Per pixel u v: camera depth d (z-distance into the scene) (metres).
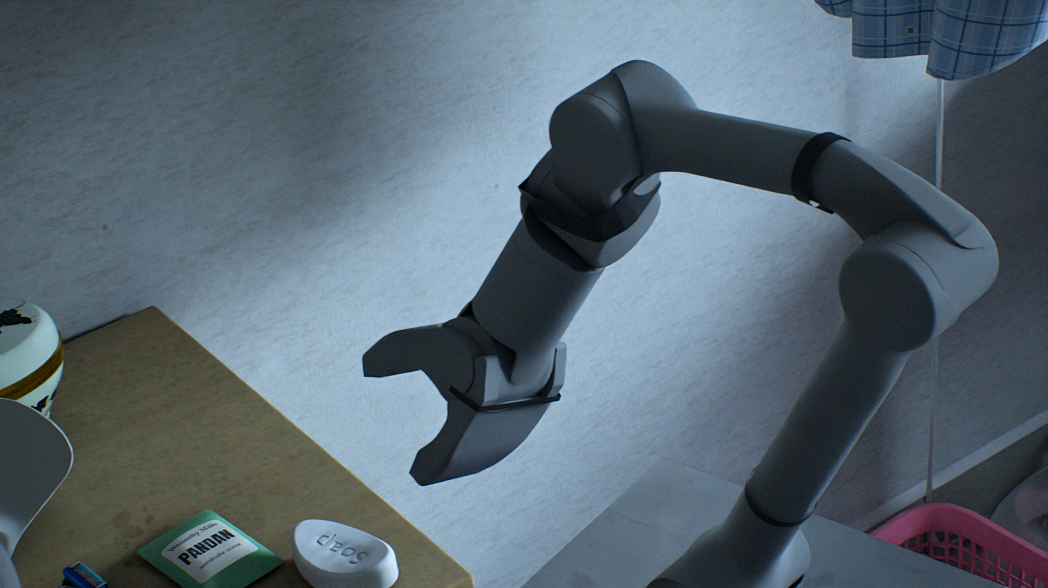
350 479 1.757
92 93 1.896
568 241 1.432
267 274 2.089
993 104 2.641
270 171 2.042
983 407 2.883
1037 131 2.713
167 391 1.885
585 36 2.208
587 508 2.497
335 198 2.101
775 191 1.301
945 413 2.837
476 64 2.138
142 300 2.015
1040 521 2.696
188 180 1.992
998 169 2.697
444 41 2.103
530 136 2.218
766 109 2.408
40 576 1.691
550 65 2.195
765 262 2.509
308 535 1.656
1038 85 2.678
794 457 1.392
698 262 2.442
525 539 2.455
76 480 1.791
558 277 1.441
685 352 2.489
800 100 2.435
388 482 2.294
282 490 1.753
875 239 1.253
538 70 2.189
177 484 1.773
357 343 2.191
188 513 1.740
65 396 1.894
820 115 2.464
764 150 1.291
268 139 2.026
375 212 2.137
